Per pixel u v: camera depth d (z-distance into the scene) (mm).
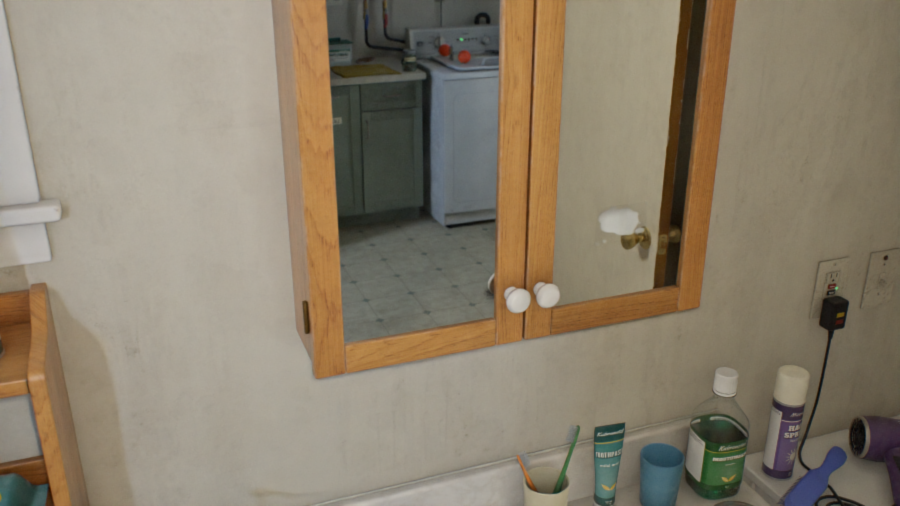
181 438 1183
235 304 1142
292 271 1148
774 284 1492
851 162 1456
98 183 1025
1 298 1018
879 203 1515
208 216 1087
